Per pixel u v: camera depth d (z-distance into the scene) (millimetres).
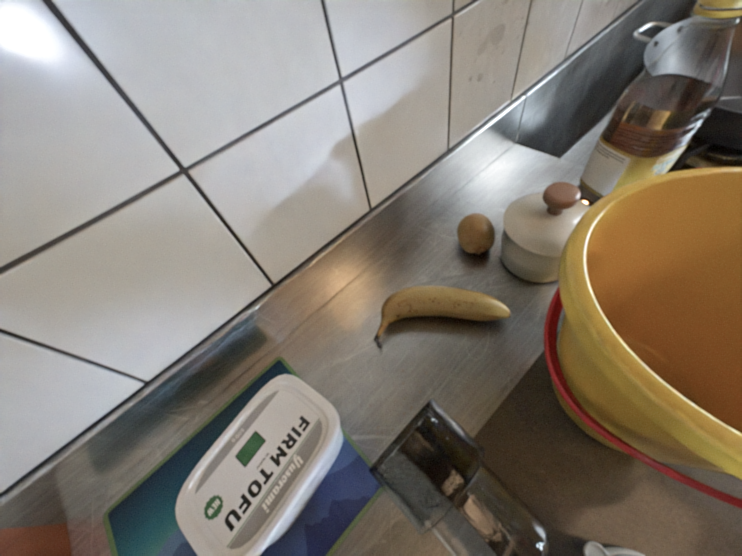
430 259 428
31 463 263
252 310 329
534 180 484
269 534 226
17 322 203
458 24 320
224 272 288
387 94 305
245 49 206
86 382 255
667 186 208
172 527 293
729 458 125
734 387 252
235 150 236
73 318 223
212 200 244
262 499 240
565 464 271
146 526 297
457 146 435
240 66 209
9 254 183
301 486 240
